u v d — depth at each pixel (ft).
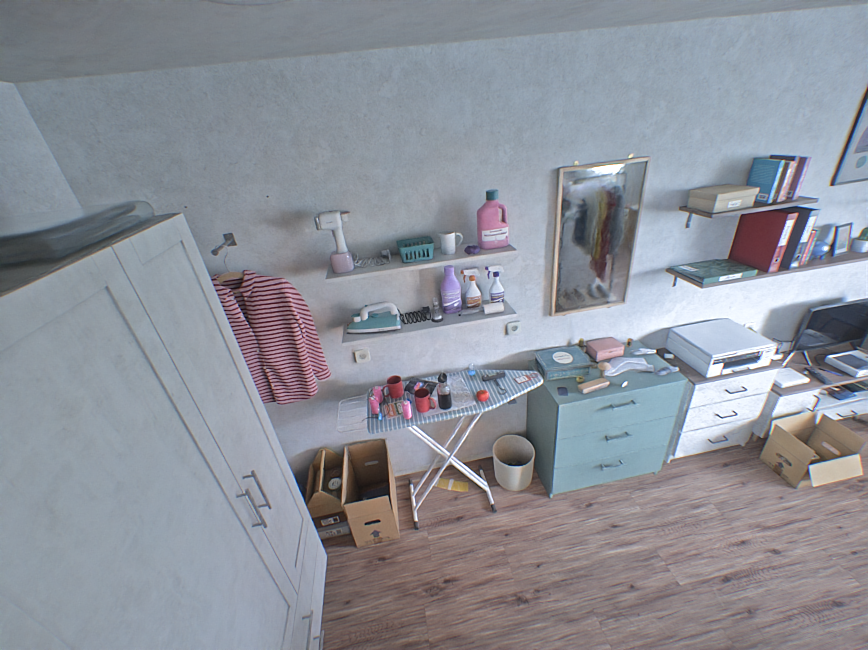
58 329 2.232
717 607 5.740
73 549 2.096
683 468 7.916
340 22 3.421
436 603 6.168
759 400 7.489
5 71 3.800
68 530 2.086
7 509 1.802
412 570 6.660
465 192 5.816
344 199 5.566
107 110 4.621
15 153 4.242
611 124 5.710
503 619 5.880
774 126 6.162
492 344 7.251
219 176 5.154
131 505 2.558
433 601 6.198
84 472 2.245
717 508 7.090
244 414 4.502
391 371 7.146
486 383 6.700
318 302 6.250
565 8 3.834
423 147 5.417
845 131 6.417
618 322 7.521
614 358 7.238
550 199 6.098
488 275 6.278
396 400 6.536
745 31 5.421
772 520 6.795
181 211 5.276
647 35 5.233
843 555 6.188
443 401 6.055
